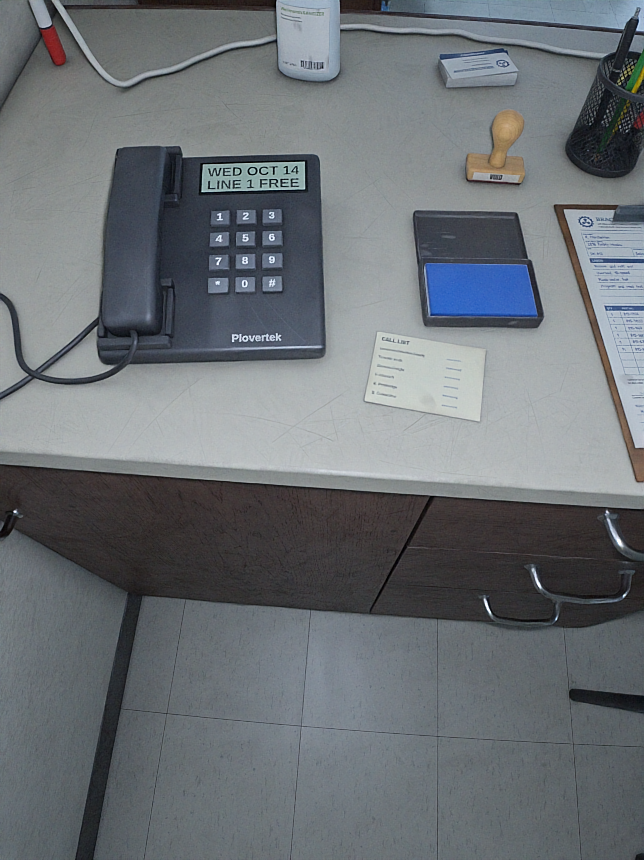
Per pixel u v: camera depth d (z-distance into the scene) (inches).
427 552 27.66
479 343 19.94
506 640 51.04
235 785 45.91
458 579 32.91
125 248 18.03
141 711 48.38
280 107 25.85
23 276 21.34
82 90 26.59
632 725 47.75
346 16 29.45
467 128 25.21
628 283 21.02
